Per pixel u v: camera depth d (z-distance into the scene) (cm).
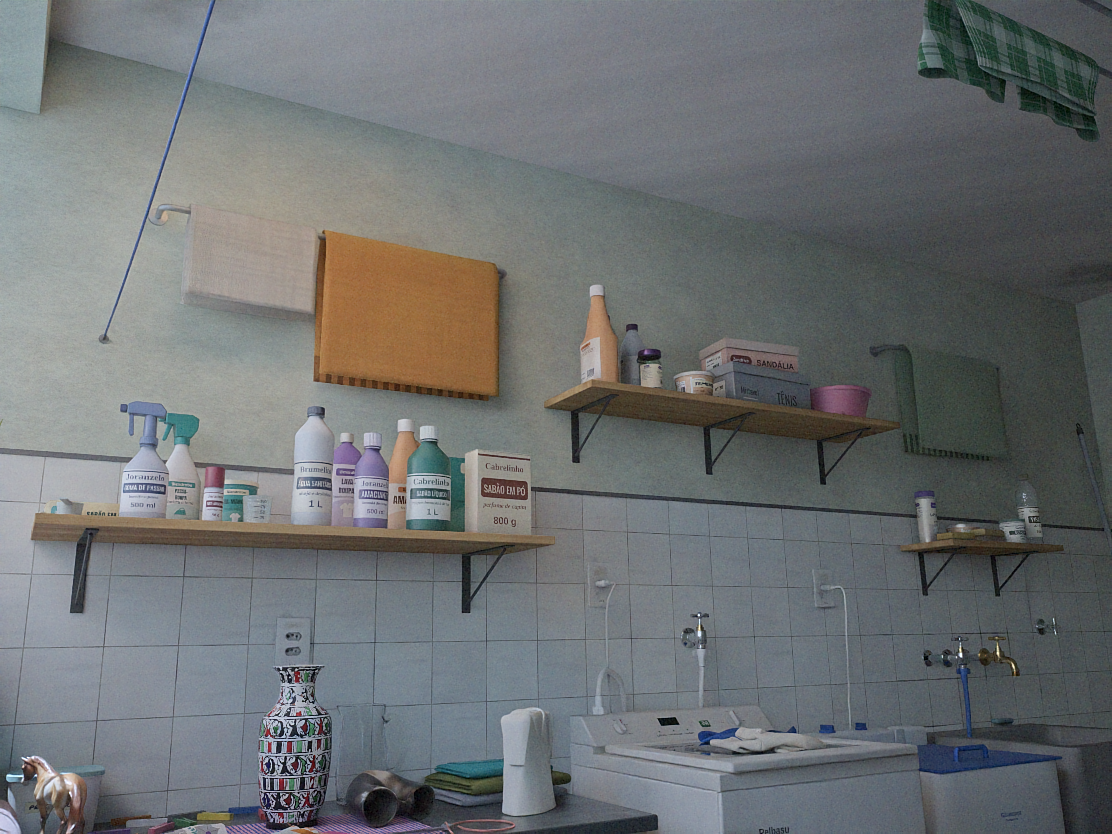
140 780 199.5
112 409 212.8
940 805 233.3
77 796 164.4
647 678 266.3
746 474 301.0
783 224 331.2
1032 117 266.1
